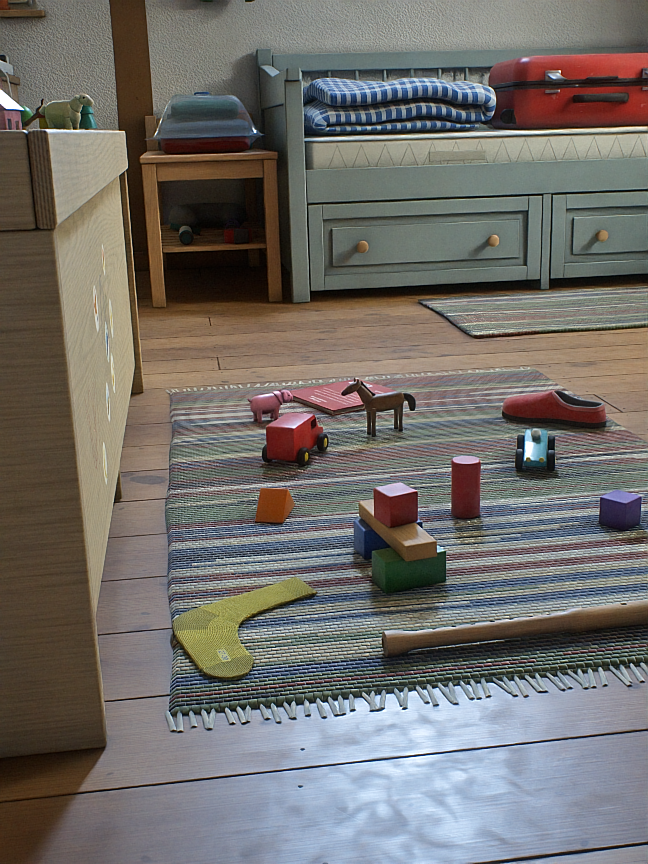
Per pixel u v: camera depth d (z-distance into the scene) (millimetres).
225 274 3951
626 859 769
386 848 788
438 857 776
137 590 1247
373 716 965
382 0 3981
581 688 1001
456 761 893
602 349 2467
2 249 798
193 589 1229
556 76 3225
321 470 1641
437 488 1543
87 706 914
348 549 1331
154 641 1120
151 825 823
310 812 832
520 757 895
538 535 1358
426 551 1194
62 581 879
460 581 1229
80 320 1100
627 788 849
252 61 3975
